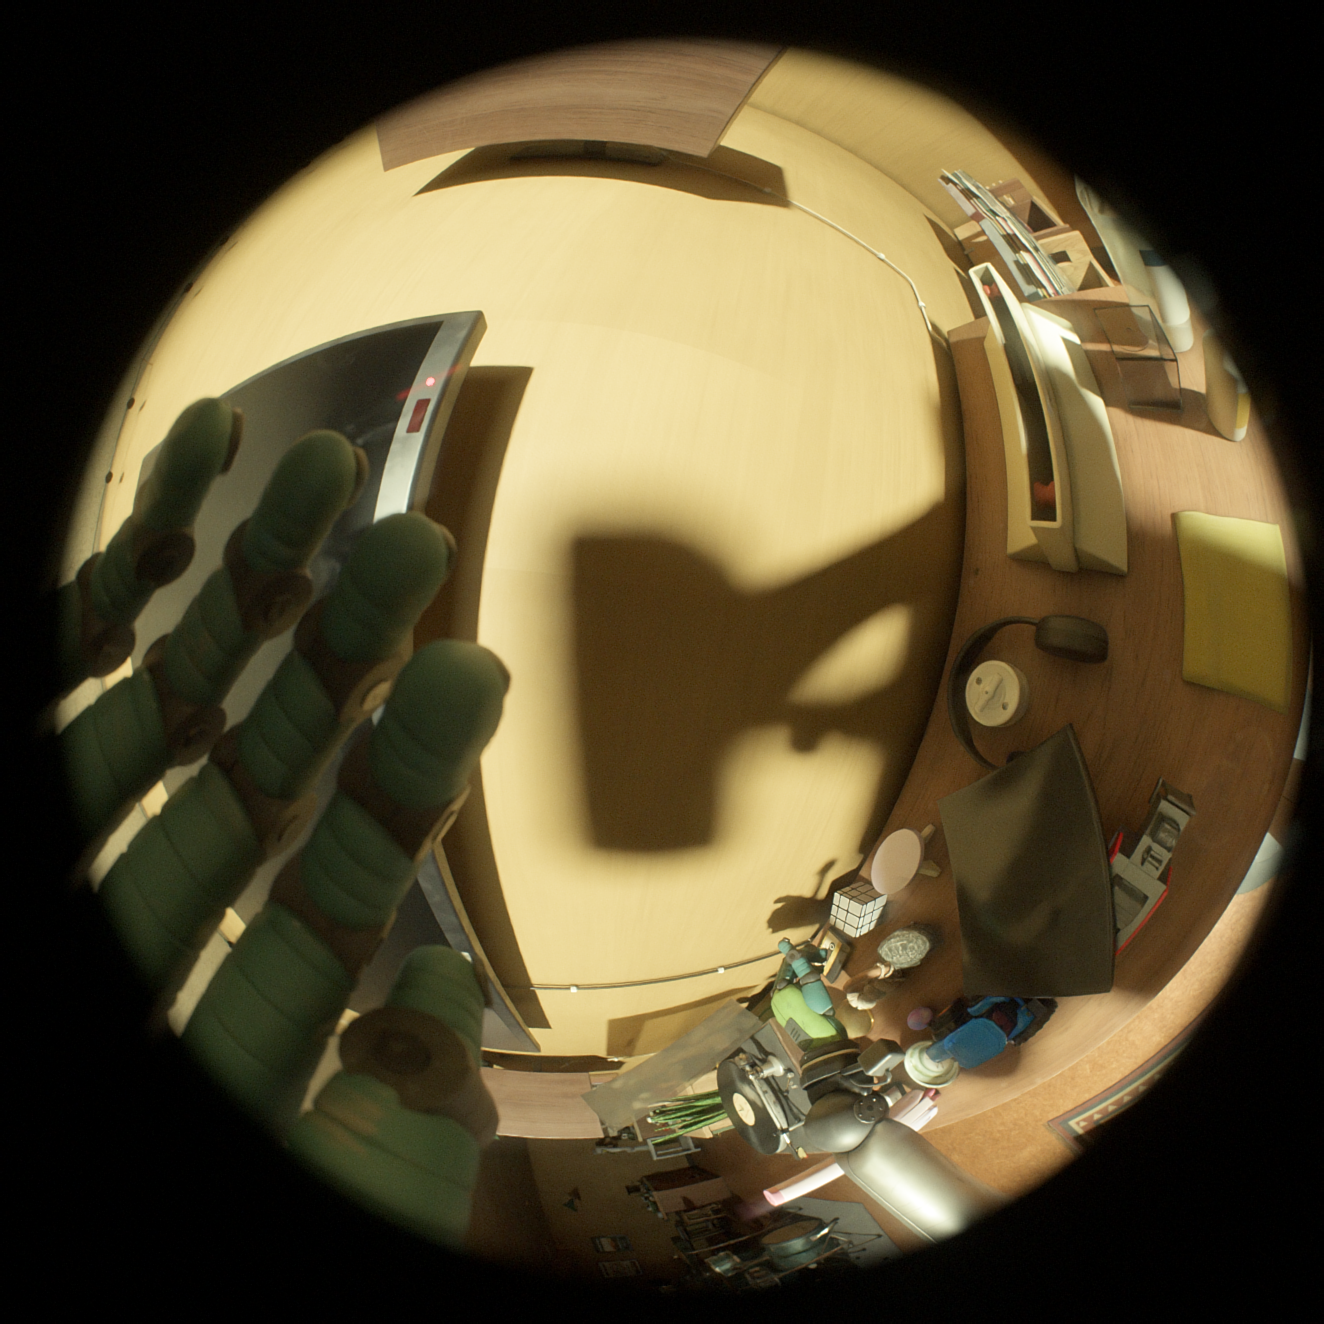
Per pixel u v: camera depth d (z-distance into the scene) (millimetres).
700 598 233
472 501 171
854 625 280
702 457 206
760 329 182
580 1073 376
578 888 271
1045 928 88
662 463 200
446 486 162
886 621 292
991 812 190
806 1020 179
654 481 202
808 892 388
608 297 145
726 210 114
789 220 127
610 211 96
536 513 186
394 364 76
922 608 307
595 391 172
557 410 169
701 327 172
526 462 175
